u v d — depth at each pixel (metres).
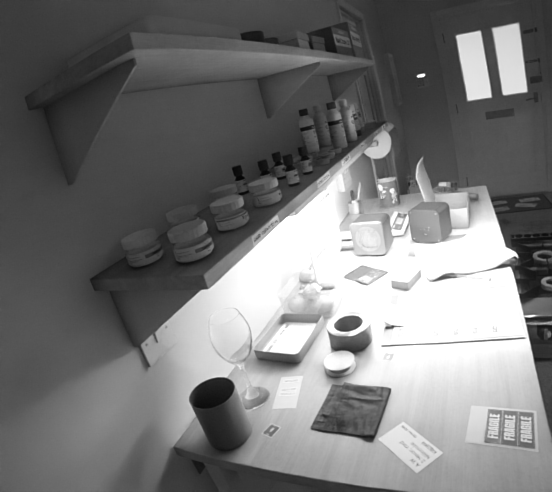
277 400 0.773
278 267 1.181
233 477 0.743
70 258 0.563
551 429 1.331
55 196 0.545
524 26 3.245
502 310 0.827
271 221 0.649
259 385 0.835
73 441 0.520
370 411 0.668
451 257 1.123
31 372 0.480
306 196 0.795
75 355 0.550
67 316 0.547
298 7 1.568
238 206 0.626
